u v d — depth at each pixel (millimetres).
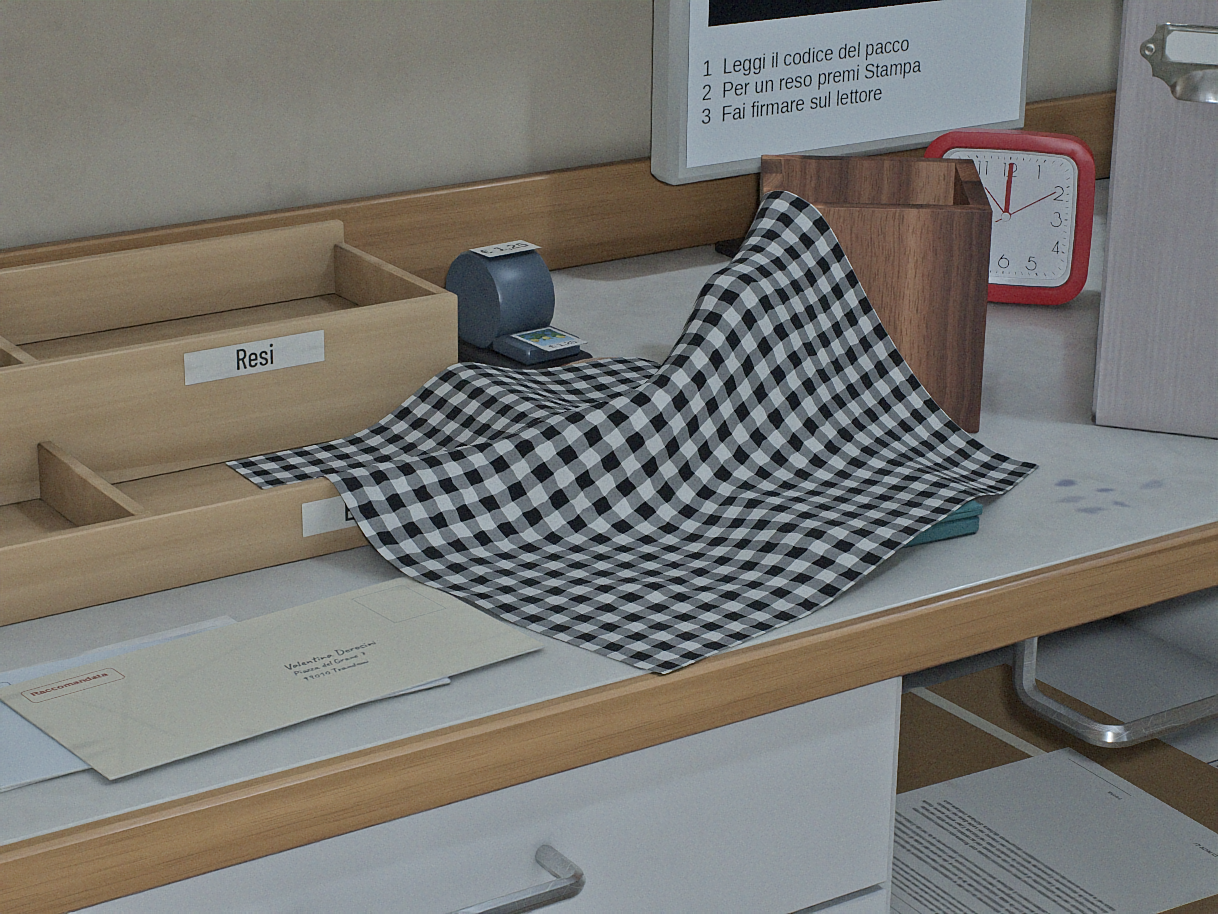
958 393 1551
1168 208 1519
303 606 1292
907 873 1701
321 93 1756
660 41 1783
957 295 1531
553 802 1222
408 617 1281
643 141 1913
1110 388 1564
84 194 1682
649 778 1251
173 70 1692
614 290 1837
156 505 1410
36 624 1278
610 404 1408
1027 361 1694
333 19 1745
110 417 1426
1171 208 1519
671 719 1236
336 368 1496
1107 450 1534
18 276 1520
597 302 1808
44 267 1528
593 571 1347
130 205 1702
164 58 1686
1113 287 1544
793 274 1484
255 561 1344
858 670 1295
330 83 1757
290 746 1156
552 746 1200
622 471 1401
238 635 1258
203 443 1462
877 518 1375
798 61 1832
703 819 1278
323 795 1137
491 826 1206
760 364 1446
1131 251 1534
